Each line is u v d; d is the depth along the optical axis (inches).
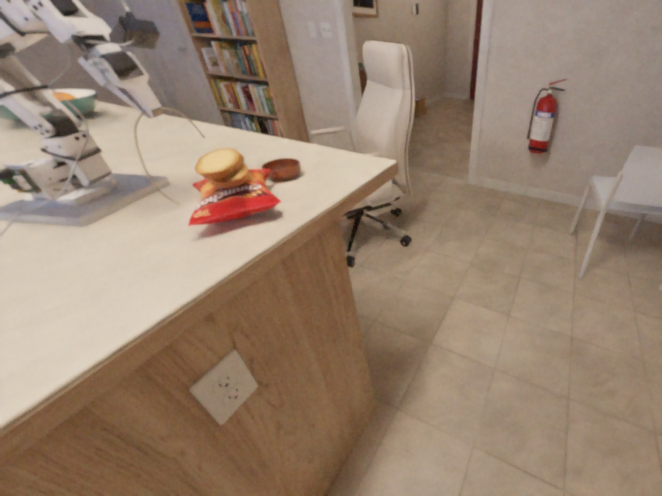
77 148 19.78
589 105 81.37
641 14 68.15
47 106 19.09
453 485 36.60
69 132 19.49
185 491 17.59
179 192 23.69
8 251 17.20
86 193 20.61
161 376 14.78
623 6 68.64
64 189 18.64
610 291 65.18
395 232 74.63
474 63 222.92
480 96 90.97
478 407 44.26
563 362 50.76
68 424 11.92
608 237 82.54
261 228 19.94
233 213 19.13
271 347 21.25
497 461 38.79
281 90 110.05
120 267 16.41
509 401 45.12
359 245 75.88
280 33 104.39
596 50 74.68
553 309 60.41
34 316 13.58
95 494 13.37
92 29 16.60
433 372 48.53
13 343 12.44
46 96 18.82
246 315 18.60
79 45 16.50
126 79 17.39
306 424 27.76
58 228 19.20
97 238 18.47
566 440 41.05
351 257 67.90
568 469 38.33
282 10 102.41
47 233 18.73
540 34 77.48
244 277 17.24
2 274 15.68
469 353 51.59
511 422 42.71
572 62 77.89
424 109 189.81
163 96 153.77
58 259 16.78
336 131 72.66
